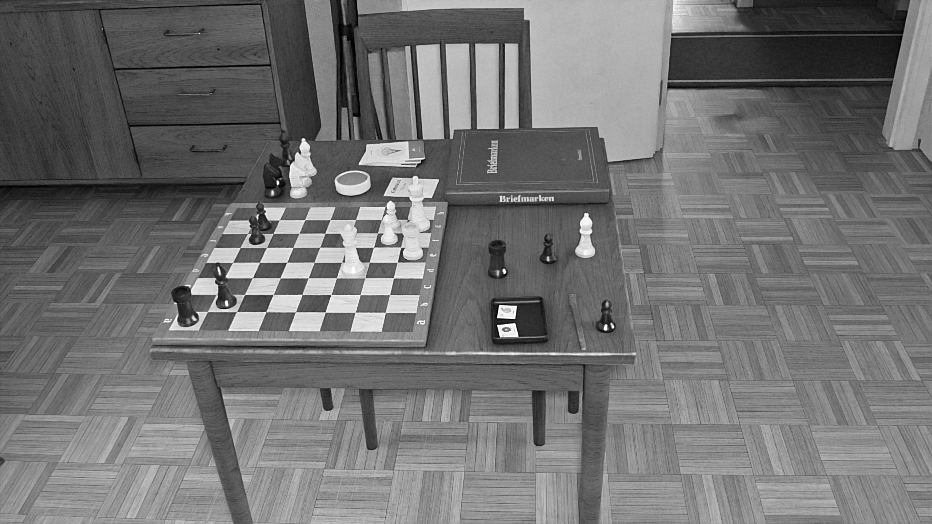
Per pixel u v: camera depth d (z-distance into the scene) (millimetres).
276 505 1945
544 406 2007
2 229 3029
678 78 3890
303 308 1334
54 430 2172
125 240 2931
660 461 2007
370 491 1969
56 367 2381
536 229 1525
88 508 1956
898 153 3225
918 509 1854
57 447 2122
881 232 2778
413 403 2206
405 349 1264
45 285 2723
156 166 2991
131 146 2955
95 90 2852
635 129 3185
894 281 2553
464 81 2994
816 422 2088
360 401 2007
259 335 1283
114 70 2816
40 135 2954
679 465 1994
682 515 1874
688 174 3152
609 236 1496
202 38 2736
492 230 1528
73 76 2830
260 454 2078
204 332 1295
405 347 1268
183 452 2093
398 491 1966
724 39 4285
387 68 2051
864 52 4076
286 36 2878
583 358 1244
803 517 1853
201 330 1299
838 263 2643
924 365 2239
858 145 3292
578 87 3066
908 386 2177
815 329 2383
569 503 1916
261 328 1297
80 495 1989
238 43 2738
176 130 2913
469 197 1594
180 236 2937
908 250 2685
